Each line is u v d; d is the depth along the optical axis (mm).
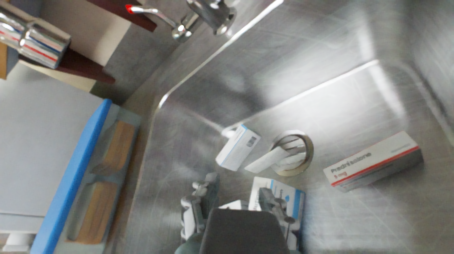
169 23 317
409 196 211
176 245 335
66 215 299
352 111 285
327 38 268
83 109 542
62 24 451
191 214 134
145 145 368
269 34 270
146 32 435
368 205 232
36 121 462
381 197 227
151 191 339
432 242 188
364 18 240
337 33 261
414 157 200
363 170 210
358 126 272
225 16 294
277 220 85
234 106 405
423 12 172
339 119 294
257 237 73
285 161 331
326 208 262
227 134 467
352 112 284
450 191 192
